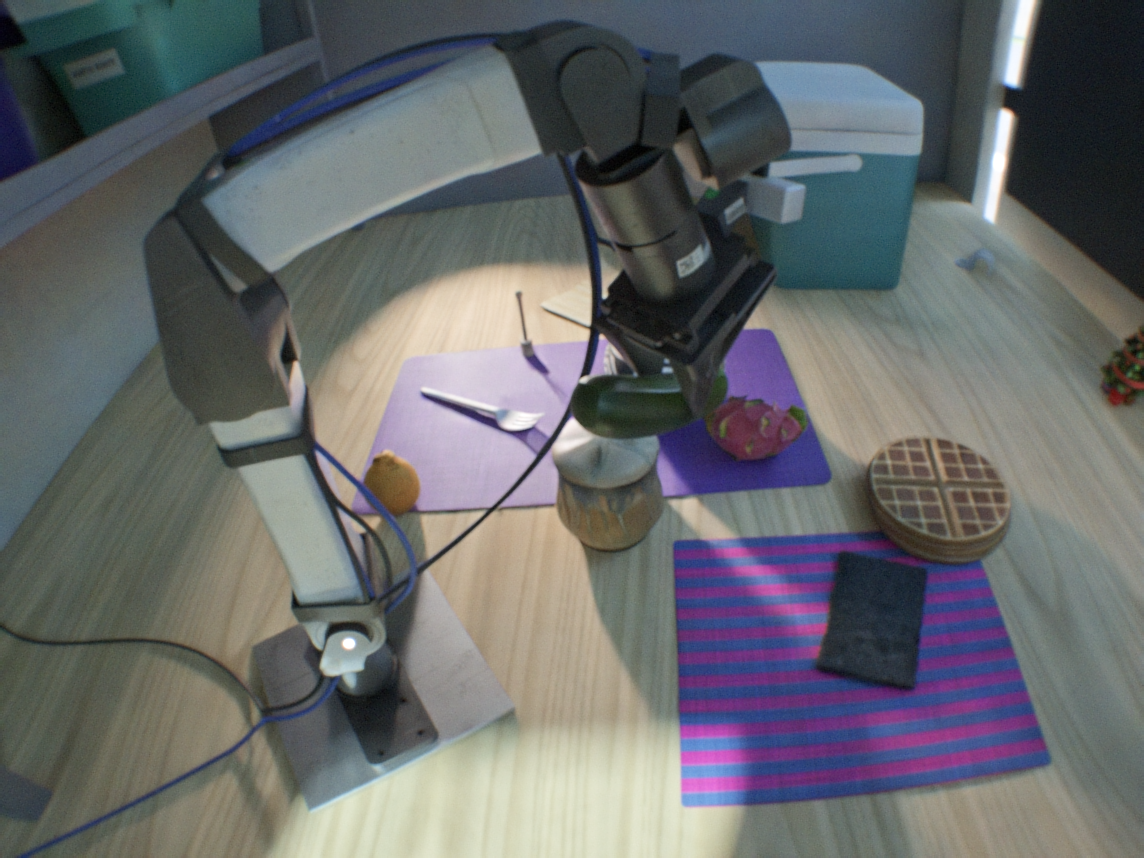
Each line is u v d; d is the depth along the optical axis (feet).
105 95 2.775
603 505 2.135
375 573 1.692
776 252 3.521
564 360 3.302
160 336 1.033
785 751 1.683
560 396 3.075
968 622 1.886
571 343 3.416
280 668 2.047
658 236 1.227
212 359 1.088
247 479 1.345
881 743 1.642
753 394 2.928
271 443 1.274
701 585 2.176
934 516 2.101
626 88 0.989
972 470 2.239
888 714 1.707
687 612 2.100
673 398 1.563
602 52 0.944
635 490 2.126
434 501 2.632
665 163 1.125
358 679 1.835
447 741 1.811
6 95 1.854
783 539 2.279
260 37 3.723
